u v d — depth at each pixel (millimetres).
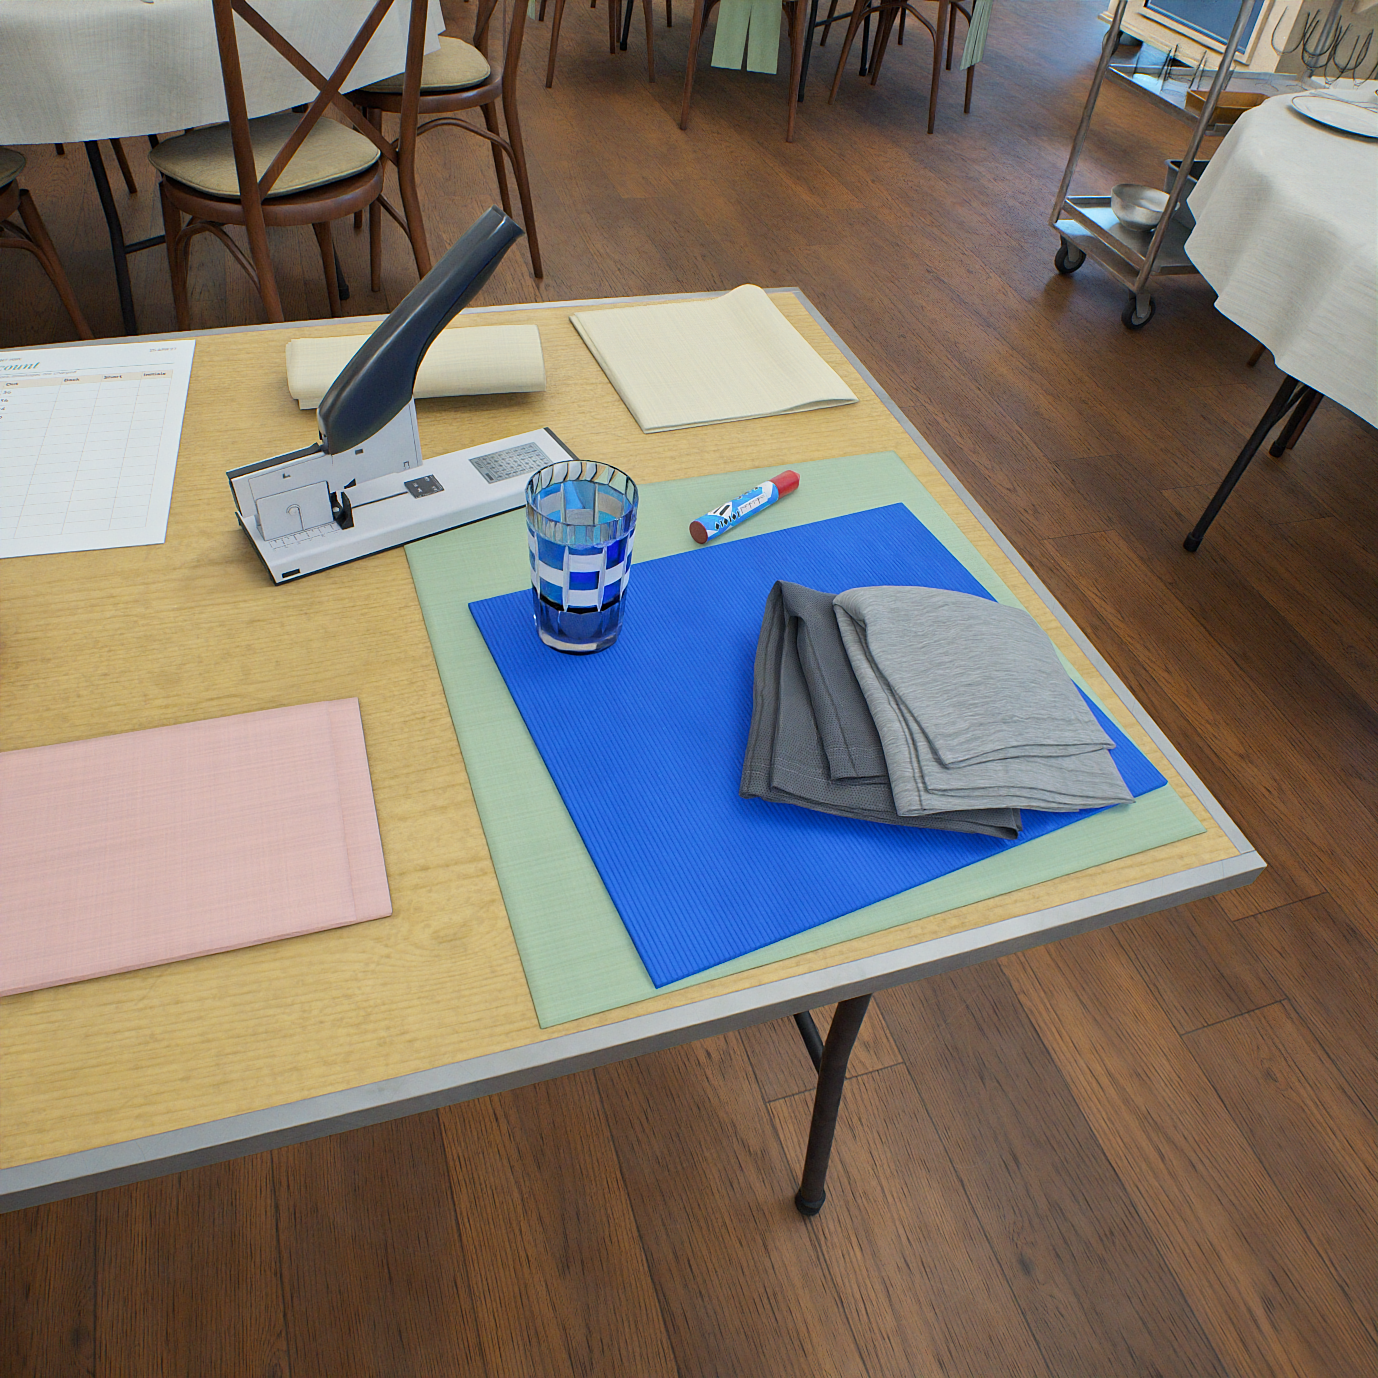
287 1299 1076
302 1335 1054
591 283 2736
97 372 886
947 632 678
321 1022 509
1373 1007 1436
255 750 614
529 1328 1081
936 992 1400
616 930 559
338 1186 1161
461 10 4497
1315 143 1707
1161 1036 1381
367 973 529
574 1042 514
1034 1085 1319
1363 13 3995
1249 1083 1343
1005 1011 1389
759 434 906
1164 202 2884
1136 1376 1093
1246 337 2898
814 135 3713
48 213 2790
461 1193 1170
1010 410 2478
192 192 1876
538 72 3953
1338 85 3929
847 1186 1213
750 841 602
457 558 756
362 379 686
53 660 655
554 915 562
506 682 672
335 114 3468
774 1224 1177
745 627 727
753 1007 536
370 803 599
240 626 691
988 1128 1275
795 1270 1144
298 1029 505
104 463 798
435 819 599
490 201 3054
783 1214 1185
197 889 547
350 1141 1197
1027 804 611
